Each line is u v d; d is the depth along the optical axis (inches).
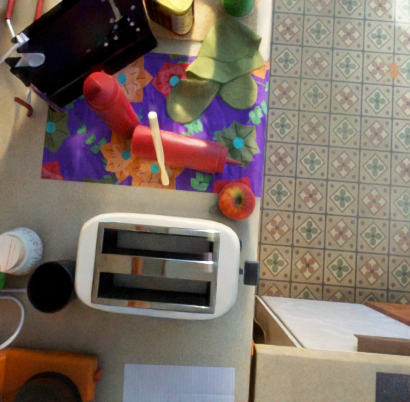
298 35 62.33
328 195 59.93
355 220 59.58
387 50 62.13
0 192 25.09
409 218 59.62
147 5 24.10
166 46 26.03
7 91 25.72
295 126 60.93
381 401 23.78
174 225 17.83
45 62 22.04
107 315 24.38
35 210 24.98
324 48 62.14
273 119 61.03
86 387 22.46
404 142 60.73
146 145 23.24
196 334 24.28
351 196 59.92
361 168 60.33
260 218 59.57
